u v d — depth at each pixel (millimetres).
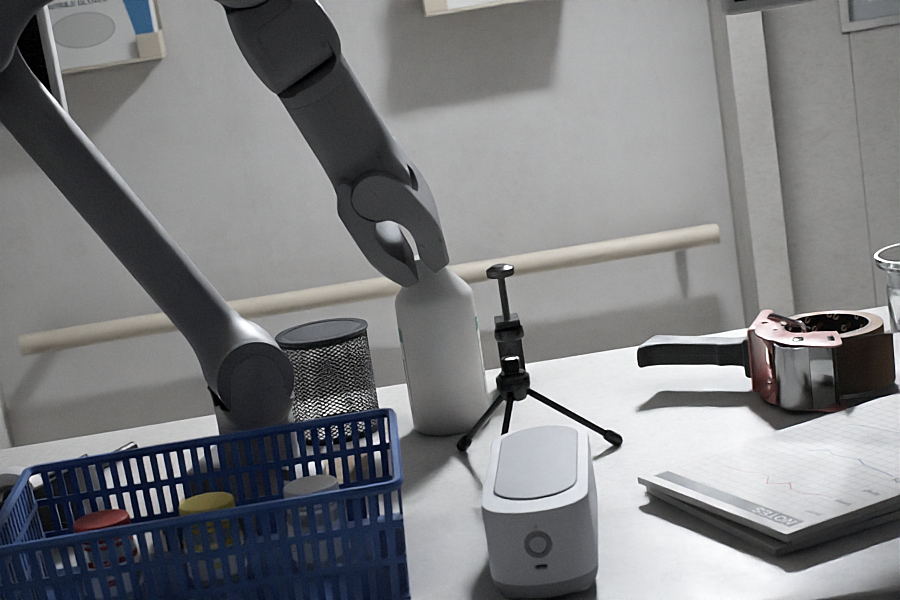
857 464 1410
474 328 1709
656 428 1635
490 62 3247
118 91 3225
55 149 1488
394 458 1359
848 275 3313
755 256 3185
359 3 3216
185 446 1492
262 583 1318
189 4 3202
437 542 1436
